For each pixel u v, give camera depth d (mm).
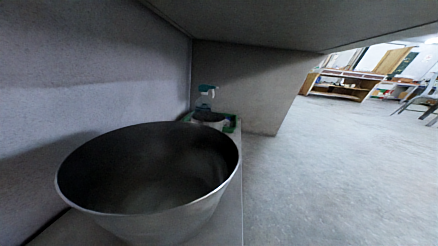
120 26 289
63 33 202
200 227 218
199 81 746
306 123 1245
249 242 320
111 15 265
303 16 285
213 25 415
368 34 341
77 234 221
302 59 637
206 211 172
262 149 725
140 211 263
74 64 225
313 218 394
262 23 352
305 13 271
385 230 384
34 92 187
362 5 222
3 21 151
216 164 302
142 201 283
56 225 229
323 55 619
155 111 502
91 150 198
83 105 253
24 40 168
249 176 525
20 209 201
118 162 253
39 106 195
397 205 473
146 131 280
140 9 329
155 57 429
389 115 2111
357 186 540
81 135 262
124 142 254
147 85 422
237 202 308
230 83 735
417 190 557
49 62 195
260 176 531
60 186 128
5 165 177
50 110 208
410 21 254
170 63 528
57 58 202
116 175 253
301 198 455
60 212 257
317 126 1198
